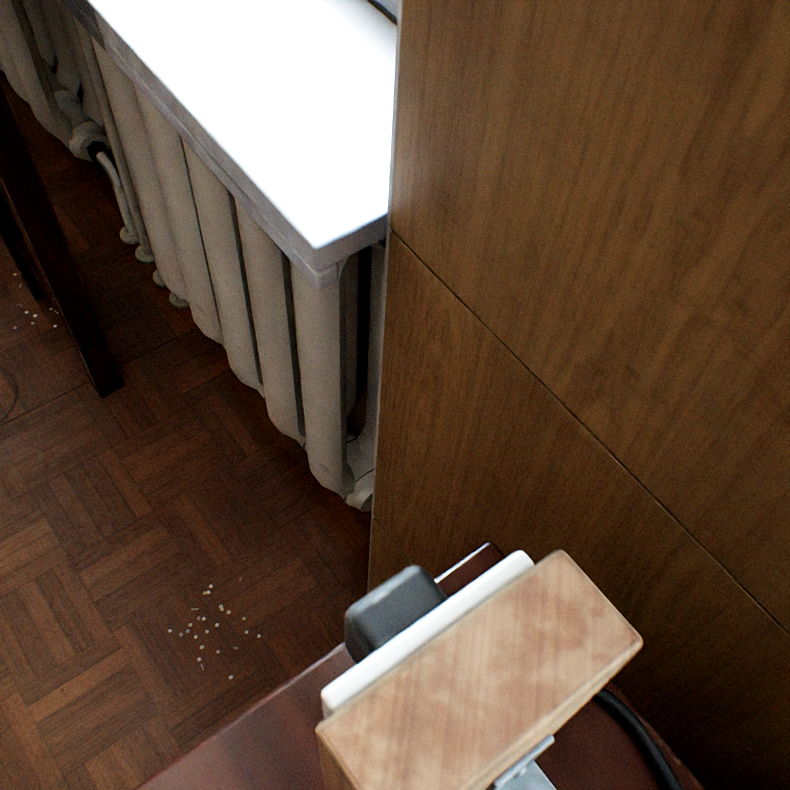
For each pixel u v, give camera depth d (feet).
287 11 1.938
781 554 1.165
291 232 1.607
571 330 1.306
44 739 3.271
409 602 0.968
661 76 0.924
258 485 3.917
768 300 0.960
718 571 1.310
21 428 3.999
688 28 0.866
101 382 4.023
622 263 1.131
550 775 1.181
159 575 3.654
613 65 0.972
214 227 2.732
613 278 1.162
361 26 1.926
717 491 1.211
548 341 1.375
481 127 1.234
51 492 3.832
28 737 3.271
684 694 1.606
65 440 3.979
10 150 2.866
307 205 1.610
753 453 1.109
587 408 1.380
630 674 1.757
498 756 0.792
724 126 0.890
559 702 0.822
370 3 1.978
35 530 3.729
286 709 1.206
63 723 3.307
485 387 1.641
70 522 3.759
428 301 1.655
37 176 3.003
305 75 1.819
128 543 3.724
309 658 3.503
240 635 3.537
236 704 3.386
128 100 2.871
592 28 0.970
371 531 2.862
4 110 2.751
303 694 1.219
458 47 1.185
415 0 1.211
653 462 1.305
